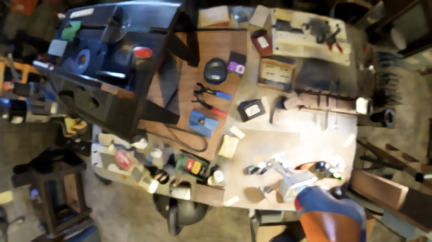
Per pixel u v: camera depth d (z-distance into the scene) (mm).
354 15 1091
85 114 382
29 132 1341
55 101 316
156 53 336
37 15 1098
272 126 642
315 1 1345
